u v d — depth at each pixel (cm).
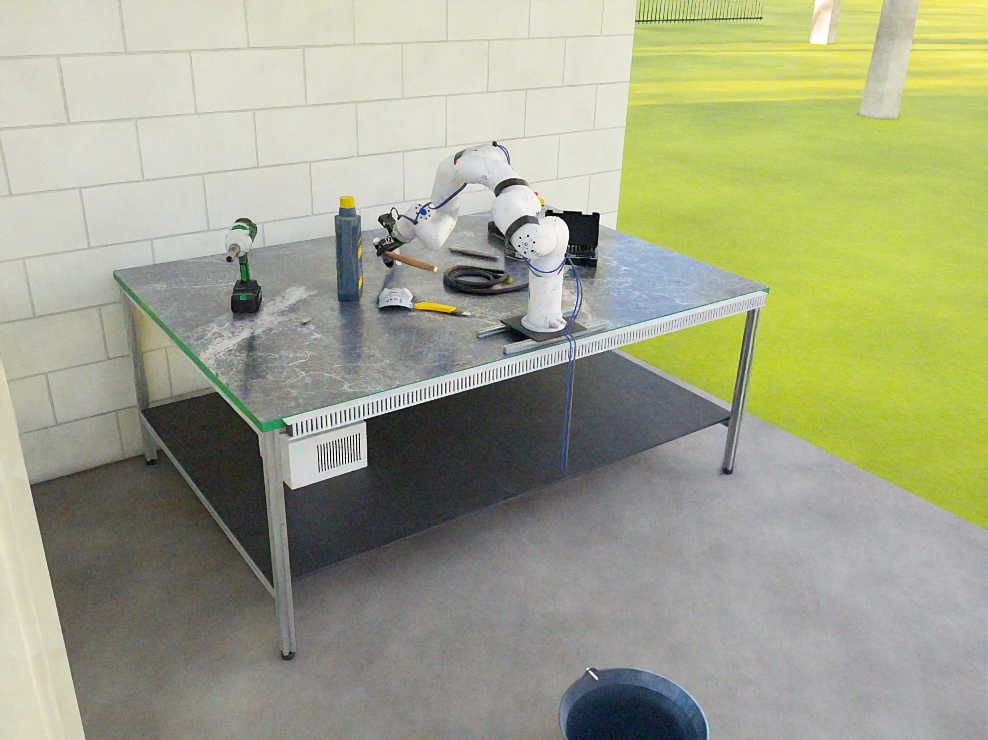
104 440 324.9
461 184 268.1
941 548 298.3
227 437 303.2
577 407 331.2
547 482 284.2
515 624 258.3
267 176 325.6
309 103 325.1
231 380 228.8
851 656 250.9
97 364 313.4
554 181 407.4
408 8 334.7
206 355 241.9
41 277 292.2
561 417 323.7
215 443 299.4
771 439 361.6
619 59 404.3
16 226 282.4
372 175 351.0
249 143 317.2
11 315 291.0
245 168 319.6
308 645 247.9
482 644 250.5
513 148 386.9
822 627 261.3
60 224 289.9
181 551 283.8
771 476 336.0
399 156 355.1
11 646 13.9
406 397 227.8
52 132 278.9
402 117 349.6
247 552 247.6
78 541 286.8
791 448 355.5
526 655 247.1
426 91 351.8
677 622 261.3
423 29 341.4
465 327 265.3
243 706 227.6
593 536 298.1
